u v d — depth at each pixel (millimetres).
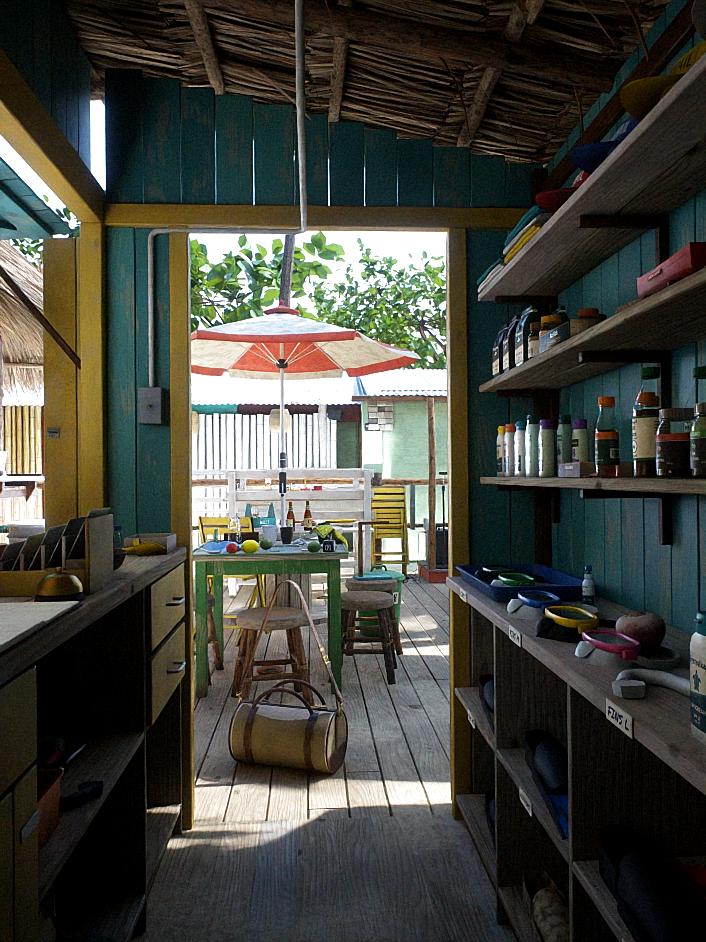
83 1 2235
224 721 3482
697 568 1536
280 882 2101
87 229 2390
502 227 2487
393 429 9647
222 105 2457
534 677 1902
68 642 1870
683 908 1124
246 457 10383
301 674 3638
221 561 3883
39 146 1848
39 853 1273
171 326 2423
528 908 1762
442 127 2450
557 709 1905
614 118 1890
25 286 4586
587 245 1858
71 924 1751
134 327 2437
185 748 2417
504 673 1898
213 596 4280
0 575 1438
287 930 1879
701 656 931
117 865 1873
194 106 2451
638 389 1805
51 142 1932
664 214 1639
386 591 4810
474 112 2314
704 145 1293
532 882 1847
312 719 2853
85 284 2389
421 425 9668
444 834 2372
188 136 2450
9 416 10282
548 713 1903
